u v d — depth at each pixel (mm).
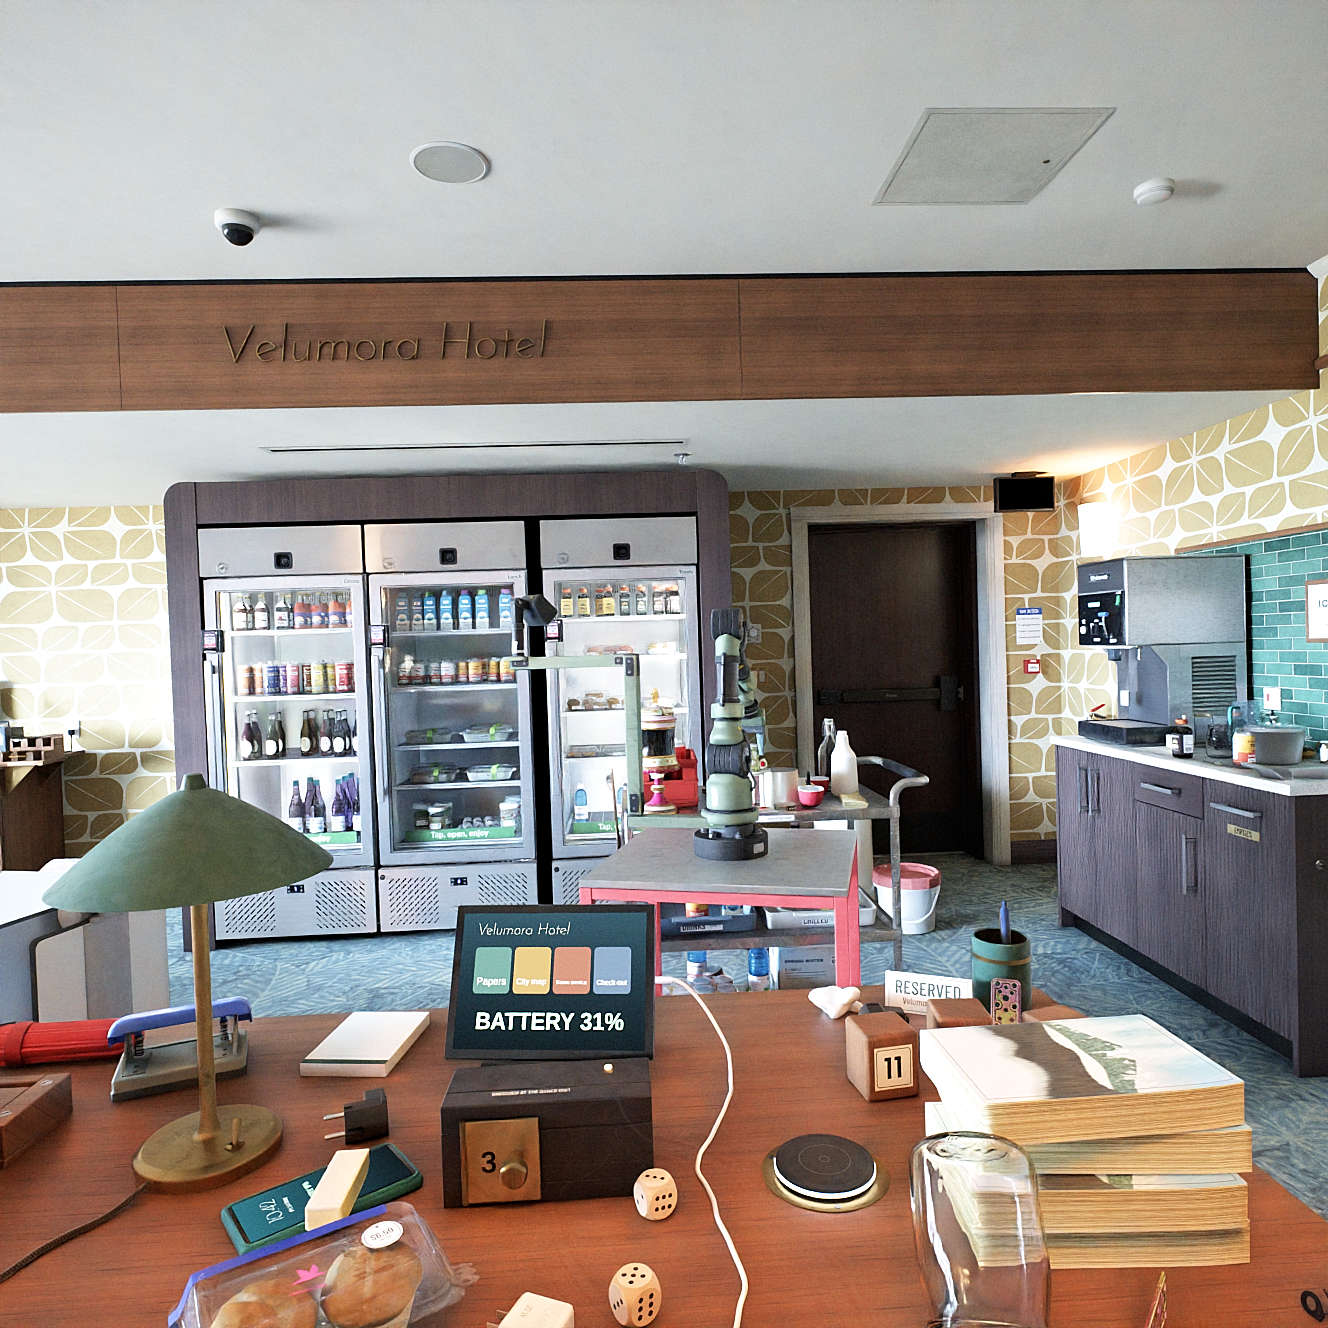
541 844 4624
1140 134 2410
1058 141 2429
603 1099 798
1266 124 2381
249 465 4124
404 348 3162
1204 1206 678
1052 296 3280
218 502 4214
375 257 3004
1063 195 2732
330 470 4292
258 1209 778
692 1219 767
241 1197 819
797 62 2064
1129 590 3683
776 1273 698
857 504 5296
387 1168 834
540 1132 795
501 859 4384
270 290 3134
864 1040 950
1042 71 2126
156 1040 1165
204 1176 830
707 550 4337
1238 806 2966
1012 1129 676
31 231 2748
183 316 3120
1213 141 2456
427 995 3620
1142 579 3685
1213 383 3319
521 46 1979
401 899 4294
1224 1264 691
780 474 4766
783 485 5103
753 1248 728
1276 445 3571
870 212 2801
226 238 2695
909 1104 945
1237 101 2273
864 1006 1118
